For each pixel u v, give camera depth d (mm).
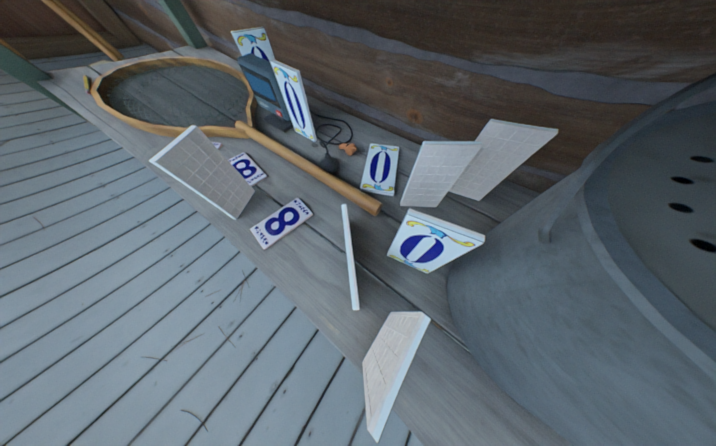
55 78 591
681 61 244
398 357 126
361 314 266
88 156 788
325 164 390
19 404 438
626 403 103
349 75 470
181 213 648
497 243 182
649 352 89
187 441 389
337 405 396
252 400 405
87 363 457
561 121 309
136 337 473
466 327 226
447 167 262
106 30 1245
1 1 1083
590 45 256
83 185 716
